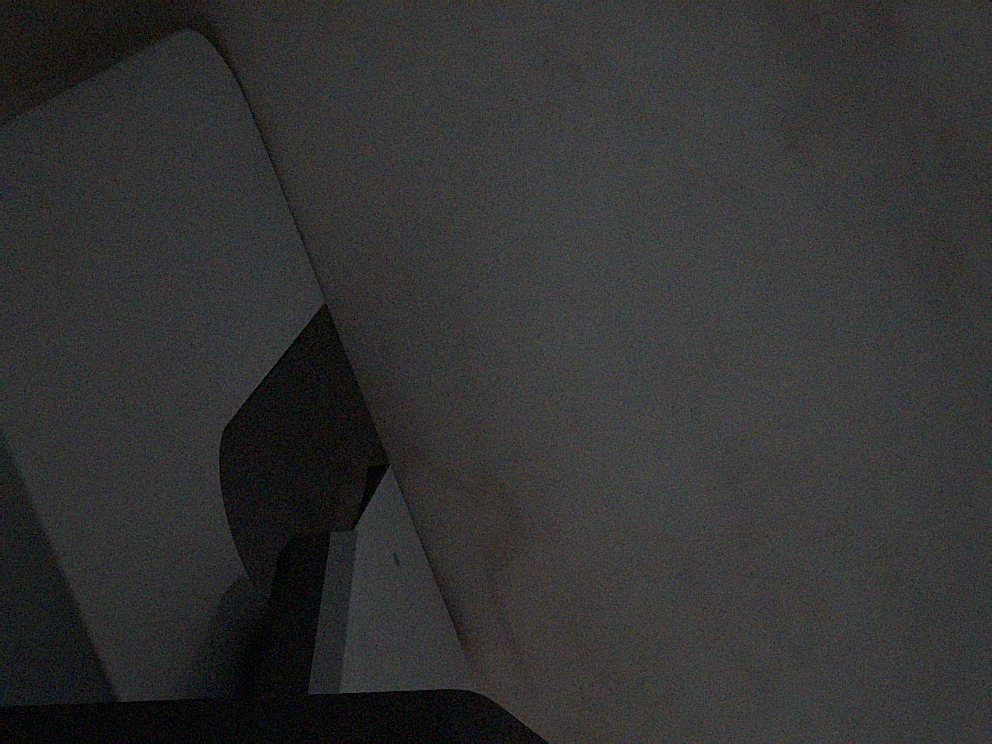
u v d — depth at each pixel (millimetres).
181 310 246
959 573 291
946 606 293
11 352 202
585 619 307
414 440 304
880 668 298
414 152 290
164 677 212
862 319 283
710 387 291
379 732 172
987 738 297
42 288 212
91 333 220
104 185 235
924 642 295
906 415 285
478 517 306
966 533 289
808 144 277
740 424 291
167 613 218
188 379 242
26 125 221
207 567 231
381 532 291
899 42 270
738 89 277
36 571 199
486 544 307
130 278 235
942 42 269
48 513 199
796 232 281
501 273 293
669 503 298
